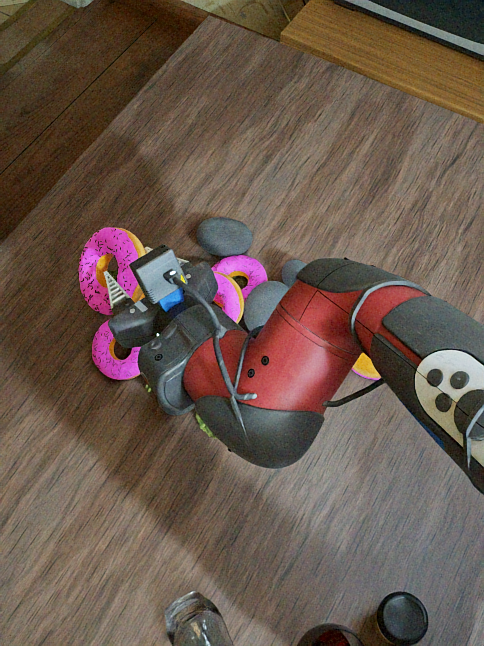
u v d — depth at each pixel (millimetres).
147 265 679
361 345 554
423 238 1307
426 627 890
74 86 2485
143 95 1479
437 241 1304
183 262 793
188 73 1511
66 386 1163
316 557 1034
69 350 1195
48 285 1256
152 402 1150
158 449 1112
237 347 643
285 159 1397
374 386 610
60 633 984
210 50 1545
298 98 1477
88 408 1145
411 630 889
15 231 1312
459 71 1679
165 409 1091
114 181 1369
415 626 891
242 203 1344
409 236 1309
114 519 1060
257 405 597
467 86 1655
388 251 1293
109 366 1144
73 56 2558
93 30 2625
